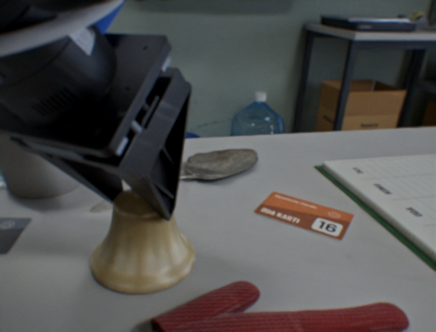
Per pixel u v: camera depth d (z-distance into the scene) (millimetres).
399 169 473
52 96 187
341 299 286
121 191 307
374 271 316
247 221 374
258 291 276
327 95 2017
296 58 2101
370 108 1915
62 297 276
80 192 412
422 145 587
